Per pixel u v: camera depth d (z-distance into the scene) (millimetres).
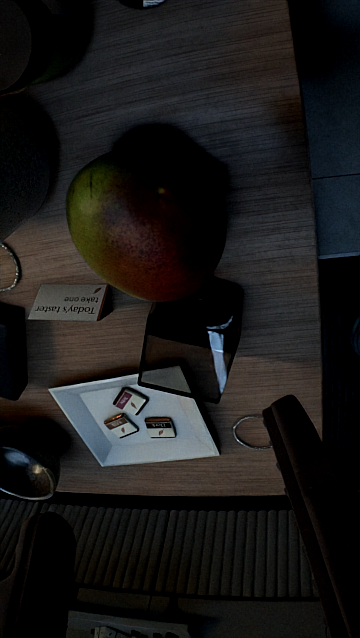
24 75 243
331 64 929
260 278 400
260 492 585
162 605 1511
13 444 504
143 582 1623
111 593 1589
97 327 463
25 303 461
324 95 974
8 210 312
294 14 879
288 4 270
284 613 1388
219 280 408
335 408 1533
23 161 325
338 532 82
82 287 433
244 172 347
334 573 75
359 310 1293
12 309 461
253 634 1348
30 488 579
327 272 1242
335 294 1277
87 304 419
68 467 624
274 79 302
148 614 1489
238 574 1562
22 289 451
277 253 383
